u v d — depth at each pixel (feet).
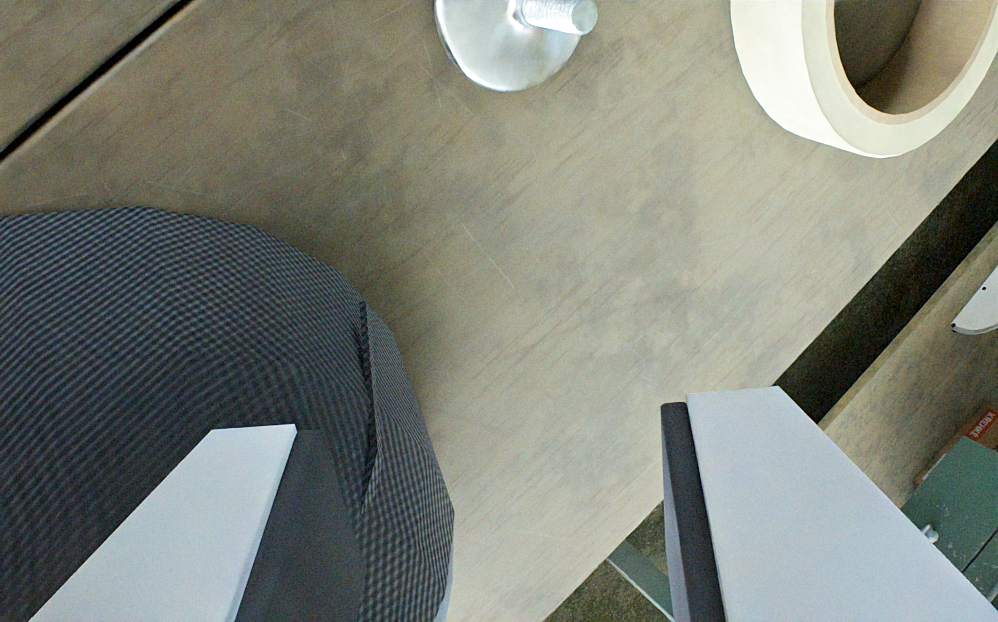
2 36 0.493
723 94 0.819
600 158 0.769
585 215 0.784
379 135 0.651
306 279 0.612
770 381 1.024
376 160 0.657
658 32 0.752
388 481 0.545
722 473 0.196
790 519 0.182
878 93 0.898
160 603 0.182
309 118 0.617
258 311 0.536
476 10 0.628
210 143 0.586
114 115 0.546
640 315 0.867
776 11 0.735
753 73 0.803
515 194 0.736
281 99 0.601
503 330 0.783
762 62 0.782
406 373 0.713
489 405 0.806
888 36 0.916
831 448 0.198
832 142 0.825
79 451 0.421
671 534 0.215
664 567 5.639
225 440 0.226
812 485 0.190
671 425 0.214
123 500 0.414
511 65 0.662
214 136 0.586
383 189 0.669
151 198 0.578
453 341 0.758
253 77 0.585
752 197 0.892
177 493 0.211
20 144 0.525
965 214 6.057
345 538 0.241
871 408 5.215
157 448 0.434
